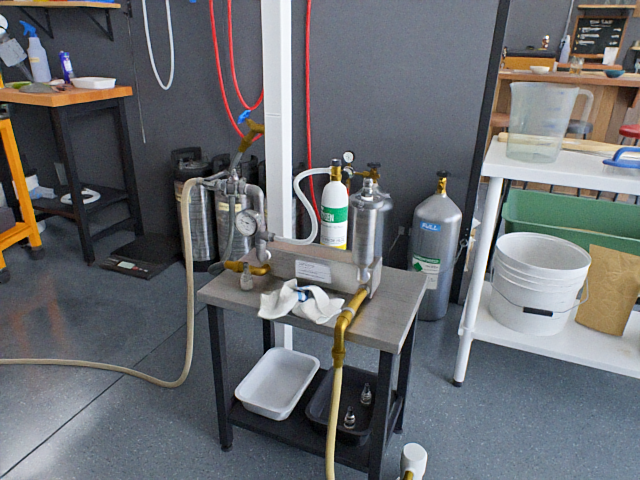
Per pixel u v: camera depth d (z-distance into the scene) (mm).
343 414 1391
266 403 1424
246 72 2224
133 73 2480
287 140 1373
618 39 5457
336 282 1189
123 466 1386
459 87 1886
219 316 1239
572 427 1566
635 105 3453
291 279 1242
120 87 2460
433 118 1972
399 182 2140
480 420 1585
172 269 2513
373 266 1152
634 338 1598
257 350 1900
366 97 2048
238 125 2353
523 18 5745
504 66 5361
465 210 2070
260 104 2261
